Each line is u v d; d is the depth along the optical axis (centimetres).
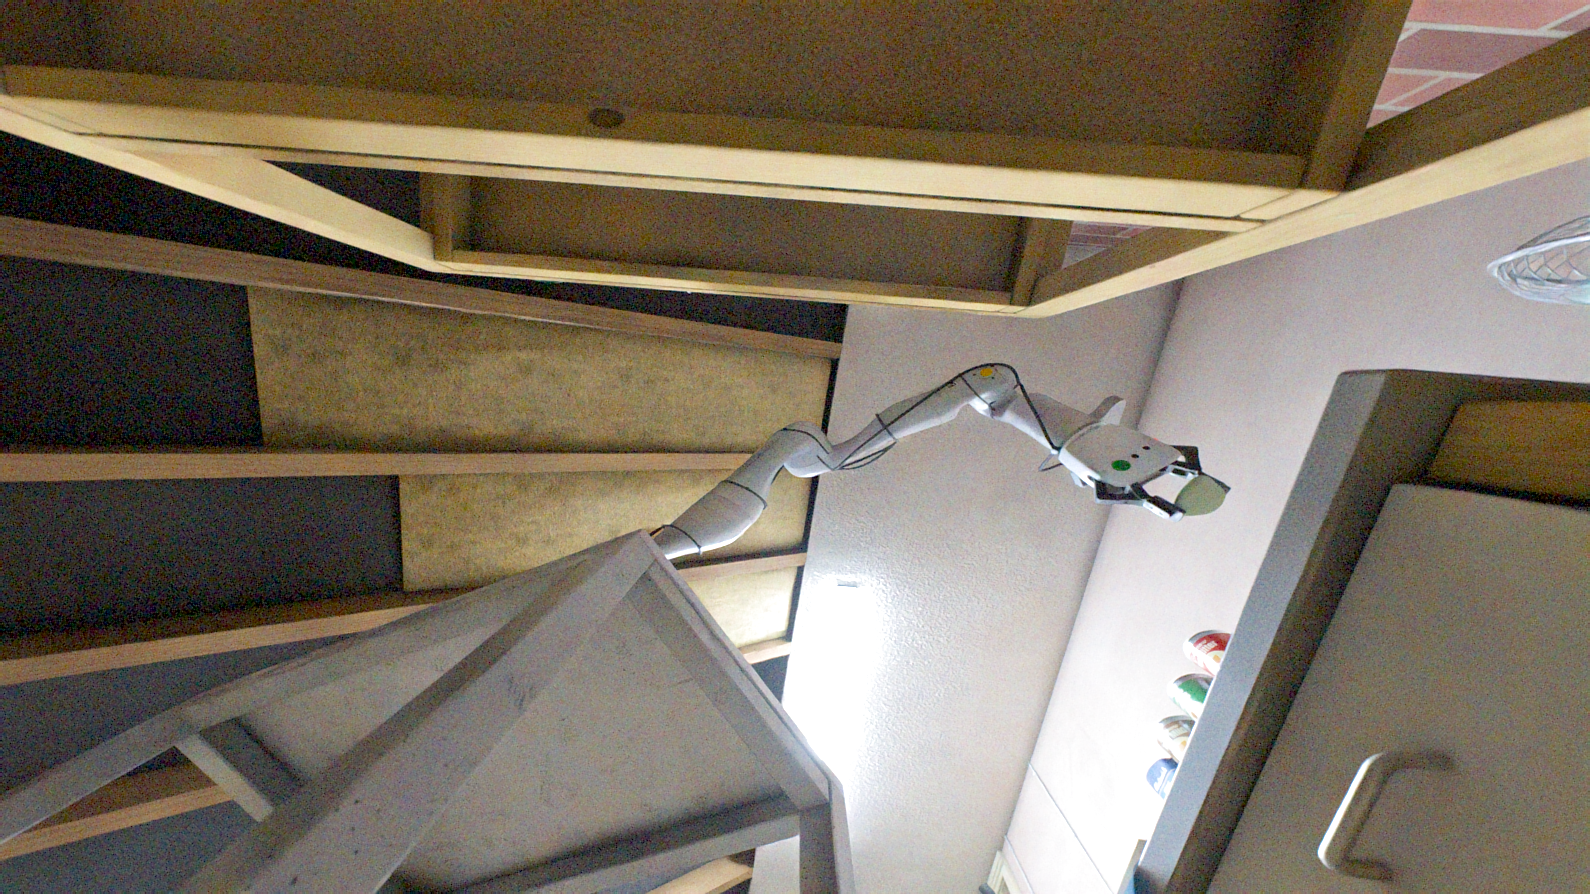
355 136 30.1
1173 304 141.9
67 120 31.4
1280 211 30.1
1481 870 26.4
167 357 85.5
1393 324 88.8
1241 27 29.3
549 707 42.4
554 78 31.3
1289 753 36.5
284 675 39.5
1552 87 20.0
